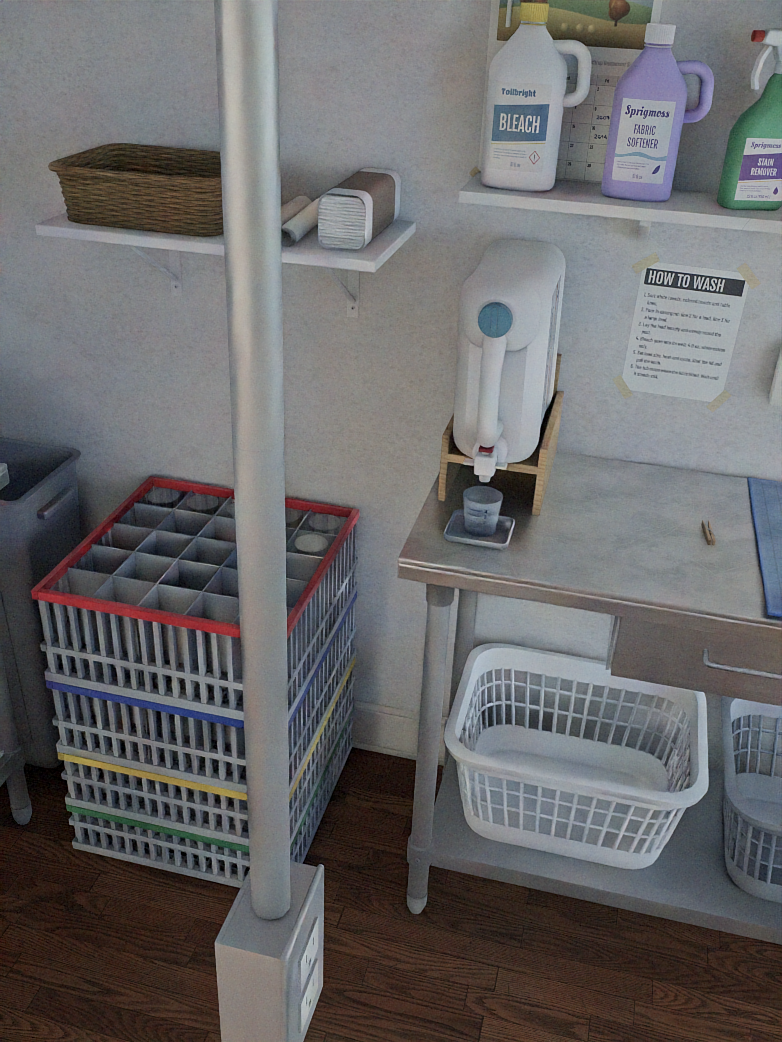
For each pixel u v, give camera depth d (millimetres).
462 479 1918
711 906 1941
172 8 1840
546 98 1630
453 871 2242
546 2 1687
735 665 1623
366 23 1772
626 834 1939
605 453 2044
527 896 2191
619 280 1875
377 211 1735
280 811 549
